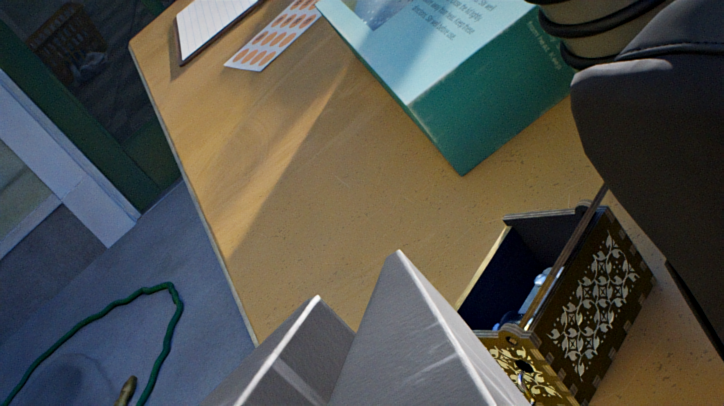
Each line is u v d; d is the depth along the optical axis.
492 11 0.568
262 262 0.668
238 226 0.730
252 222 0.720
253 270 0.669
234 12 1.126
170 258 3.006
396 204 0.607
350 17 0.710
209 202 0.796
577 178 0.509
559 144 0.540
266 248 0.678
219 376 2.361
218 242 0.734
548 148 0.544
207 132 0.913
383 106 0.712
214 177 0.826
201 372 2.428
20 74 3.138
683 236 0.299
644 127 0.271
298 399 0.107
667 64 0.259
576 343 0.398
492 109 0.564
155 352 2.656
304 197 0.693
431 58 0.576
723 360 0.349
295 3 1.016
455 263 0.528
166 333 2.645
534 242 0.446
